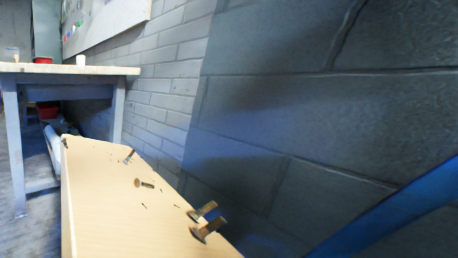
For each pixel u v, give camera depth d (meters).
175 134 0.641
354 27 0.297
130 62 0.885
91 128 1.526
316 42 0.329
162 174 0.721
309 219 0.354
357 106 0.298
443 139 0.251
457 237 0.252
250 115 0.424
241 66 0.435
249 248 0.452
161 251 0.211
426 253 0.268
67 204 0.250
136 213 0.267
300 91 0.349
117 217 0.246
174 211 0.303
